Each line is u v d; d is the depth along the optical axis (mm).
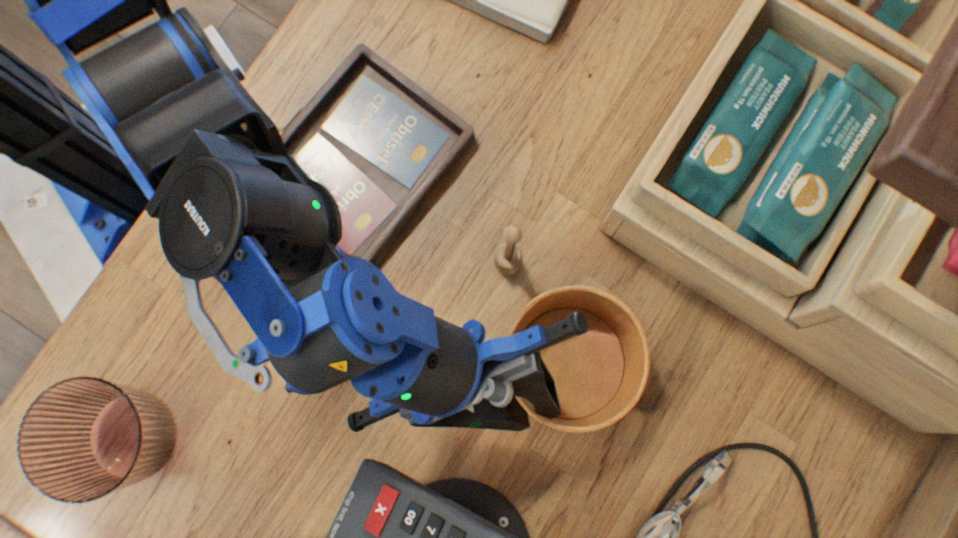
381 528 521
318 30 674
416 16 676
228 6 1637
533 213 651
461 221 649
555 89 667
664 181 577
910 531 592
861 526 614
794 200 535
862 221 539
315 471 618
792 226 541
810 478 619
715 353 634
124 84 495
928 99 279
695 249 575
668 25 676
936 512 576
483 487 613
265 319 410
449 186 654
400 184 648
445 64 670
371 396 459
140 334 634
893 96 564
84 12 486
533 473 619
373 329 409
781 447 623
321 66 669
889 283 456
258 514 613
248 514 613
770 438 624
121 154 483
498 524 608
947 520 559
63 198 1079
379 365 463
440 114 646
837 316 507
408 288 641
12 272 1551
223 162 431
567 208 651
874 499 617
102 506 614
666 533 604
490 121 662
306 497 615
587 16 677
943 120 277
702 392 629
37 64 1616
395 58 670
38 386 627
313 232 469
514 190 653
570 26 675
